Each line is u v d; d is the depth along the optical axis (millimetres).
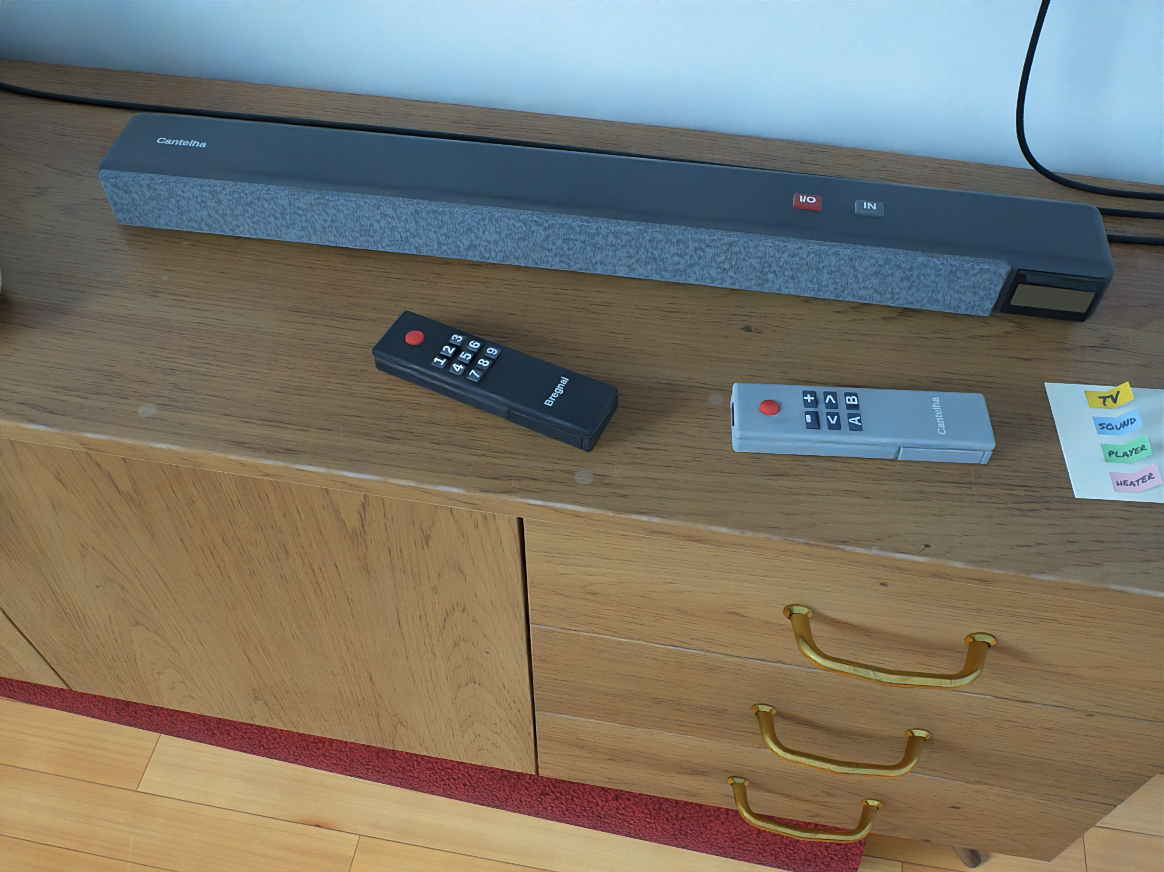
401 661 924
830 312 778
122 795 1272
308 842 1239
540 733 997
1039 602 680
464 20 909
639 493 675
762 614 752
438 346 724
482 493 675
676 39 888
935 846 1240
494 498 675
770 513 666
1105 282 728
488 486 677
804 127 933
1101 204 859
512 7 891
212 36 966
